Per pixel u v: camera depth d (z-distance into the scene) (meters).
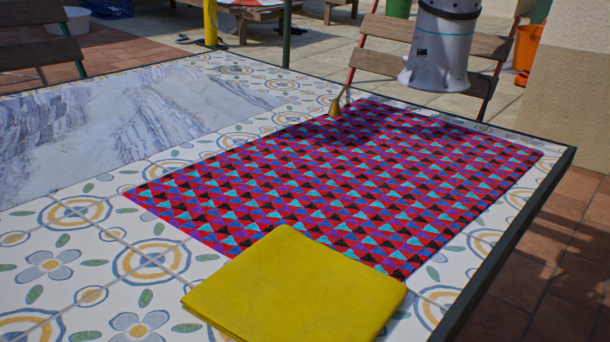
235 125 0.842
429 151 0.785
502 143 0.830
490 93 1.232
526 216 0.637
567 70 2.356
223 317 0.432
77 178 0.652
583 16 2.249
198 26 4.709
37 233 0.546
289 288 0.472
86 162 0.692
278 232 0.538
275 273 0.488
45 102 0.874
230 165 0.702
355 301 0.459
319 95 1.005
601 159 2.404
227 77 1.071
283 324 0.430
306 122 0.862
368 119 0.892
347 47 4.370
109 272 0.496
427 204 0.640
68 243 0.533
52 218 0.572
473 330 1.455
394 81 3.561
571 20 2.280
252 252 0.507
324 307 0.452
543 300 1.593
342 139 0.807
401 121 0.893
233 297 0.455
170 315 0.449
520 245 1.848
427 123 0.891
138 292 0.473
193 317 0.449
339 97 0.924
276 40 4.437
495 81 1.229
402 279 0.508
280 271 0.491
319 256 0.516
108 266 0.504
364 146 0.788
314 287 0.476
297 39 4.521
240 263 0.492
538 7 4.226
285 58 3.167
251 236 0.554
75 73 3.262
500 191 0.683
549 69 2.398
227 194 0.631
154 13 5.085
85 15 4.072
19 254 0.514
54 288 0.473
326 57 4.036
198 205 0.605
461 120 0.925
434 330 0.454
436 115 0.941
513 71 3.937
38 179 0.644
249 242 0.544
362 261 0.527
